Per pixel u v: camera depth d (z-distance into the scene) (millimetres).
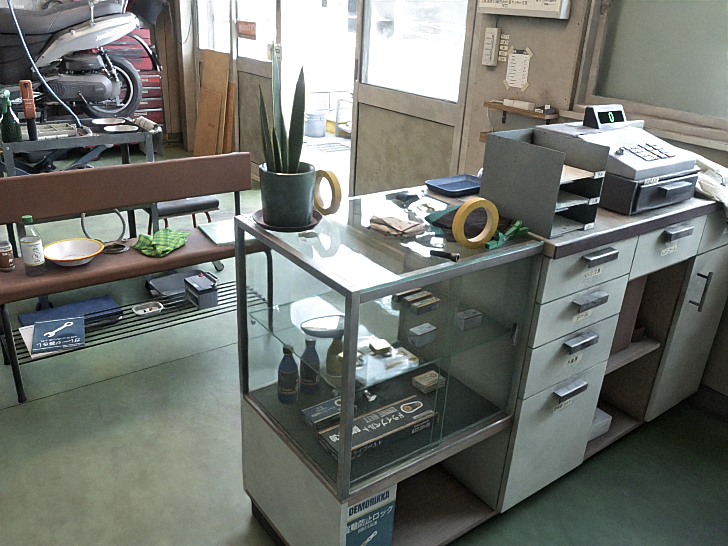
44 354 2241
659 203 1665
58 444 2027
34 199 2264
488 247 1347
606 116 1829
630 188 1587
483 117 2997
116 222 3986
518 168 1451
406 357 1803
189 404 2268
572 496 1933
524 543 1752
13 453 1975
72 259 2190
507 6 2675
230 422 2185
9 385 2310
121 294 3052
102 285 3133
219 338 2714
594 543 1763
